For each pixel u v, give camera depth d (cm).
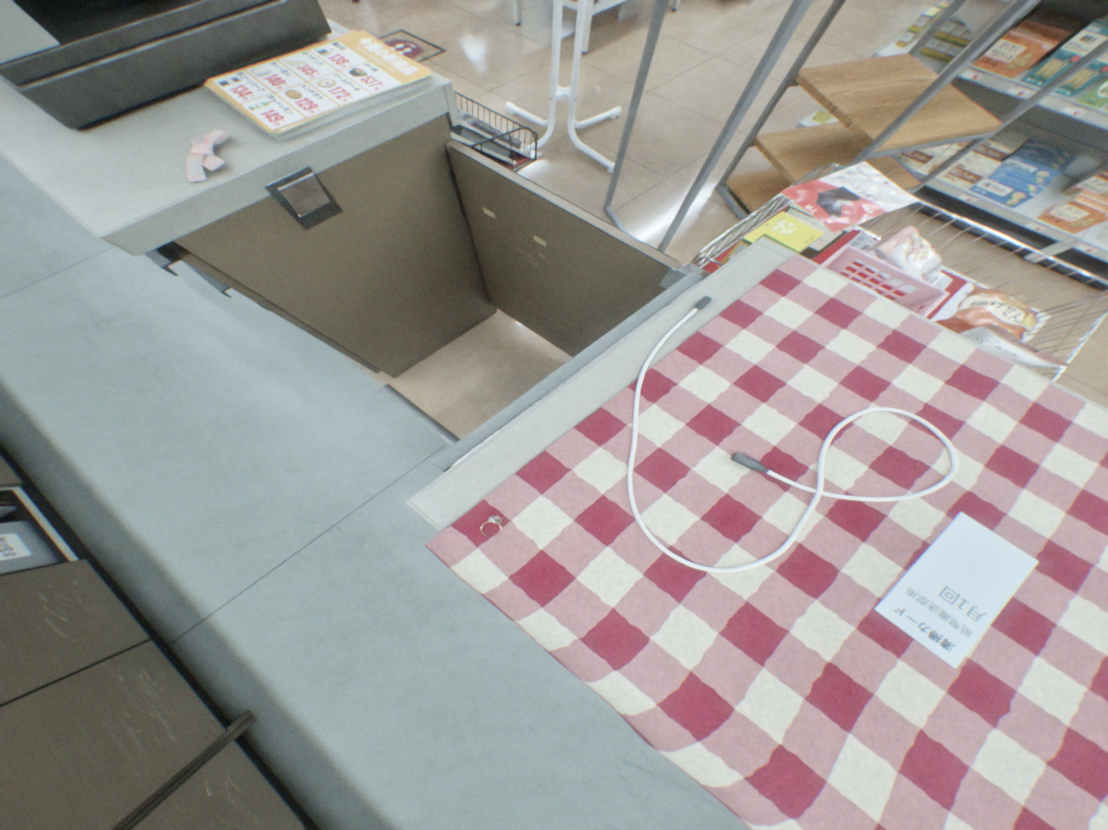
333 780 83.3
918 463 32.6
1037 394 35.5
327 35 57.5
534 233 66.5
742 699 25.6
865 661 27.3
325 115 48.8
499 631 94.3
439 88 53.3
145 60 46.7
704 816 81.6
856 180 59.5
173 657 90.9
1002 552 30.1
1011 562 29.9
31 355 122.2
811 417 34.4
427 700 88.8
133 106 49.2
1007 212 131.7
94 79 45.3
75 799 58.3
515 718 87.7
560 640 27.8
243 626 94.2
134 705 73.3
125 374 120.0
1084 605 28.8
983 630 28.1
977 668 27.2
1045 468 32.9
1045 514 31.4
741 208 146.6
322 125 49.6
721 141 80.9
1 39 39.6
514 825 80.8
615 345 39.6
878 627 28.1
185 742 73.4
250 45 51.6
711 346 37.0
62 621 77.6
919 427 34.1
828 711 26.0
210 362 121.9
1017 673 27.2
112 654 78.3
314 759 84.6
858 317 38.6
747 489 31.9
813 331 37.9
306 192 51.3
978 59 116.2
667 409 34.6
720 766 24.9
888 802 24.0
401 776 83.6
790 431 33.9
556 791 82.9
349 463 109.9
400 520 104.0
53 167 46.1
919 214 149.7
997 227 138.5
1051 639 28.0
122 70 46.2
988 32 71.4
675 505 31.3
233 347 124.0
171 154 47.2
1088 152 130.5
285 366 121.6
